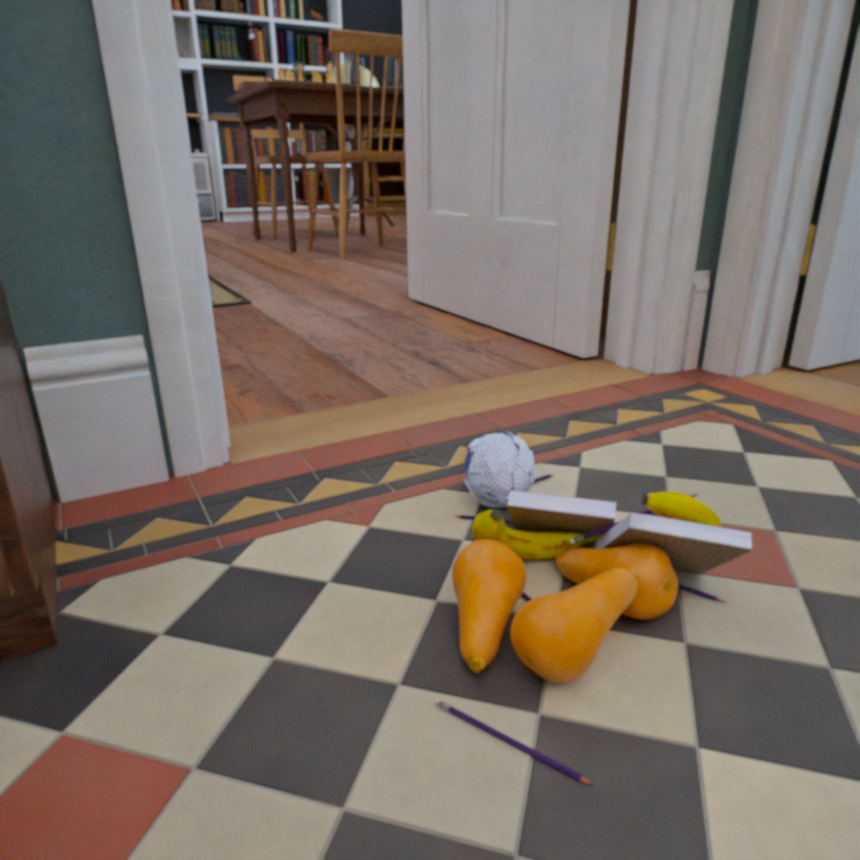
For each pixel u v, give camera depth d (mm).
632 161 1190
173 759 444
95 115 697
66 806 412
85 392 762
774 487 811
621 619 577
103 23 662
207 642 554
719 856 378
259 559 671
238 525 736
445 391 1159
